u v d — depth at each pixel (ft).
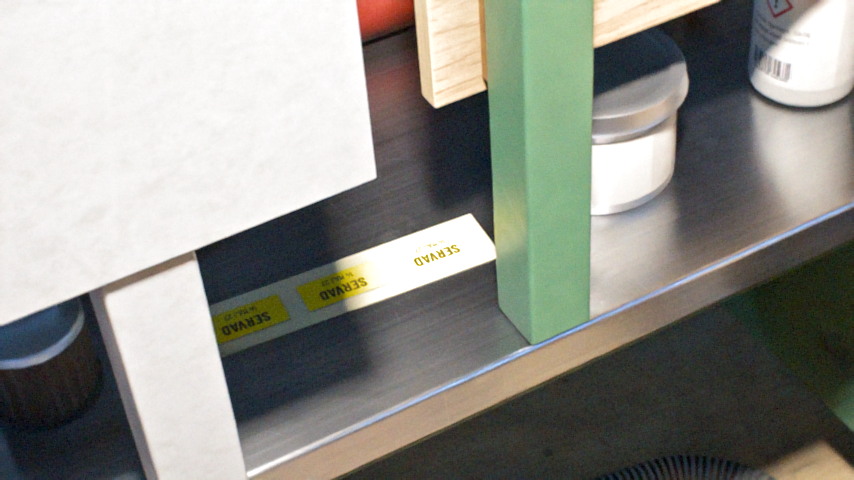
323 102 1.833
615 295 2.781
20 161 1.667
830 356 4.606
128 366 1.953
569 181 2.470
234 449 2.152
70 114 1.663
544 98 2.324
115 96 1.678
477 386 2.677
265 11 1.710
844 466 5.215
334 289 2.843
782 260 2.923
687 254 2.852
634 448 5.344
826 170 3.012
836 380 4.627
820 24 3.015
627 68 2.895
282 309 2.811
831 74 3.106
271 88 1.780
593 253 2.874
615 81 2.866
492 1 2.282
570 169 2.453
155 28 1.651
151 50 1.665
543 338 2.689
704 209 2.948
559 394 5.567
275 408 2.626
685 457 5.130
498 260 2.679
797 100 3.154
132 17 1.628
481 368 2.665
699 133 3.134
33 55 1.596
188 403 2.049
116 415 2.640
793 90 3.140
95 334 2.801
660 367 5.635
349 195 3.061
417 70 3.383
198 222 1.848
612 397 5.537
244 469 2.191
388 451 2.662
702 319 5.812
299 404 2.629
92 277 1.816
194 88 1.725
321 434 2.572
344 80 1.829
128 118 1.704
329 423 2.590
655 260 2.846
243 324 2.788
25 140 1.654
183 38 1.677
